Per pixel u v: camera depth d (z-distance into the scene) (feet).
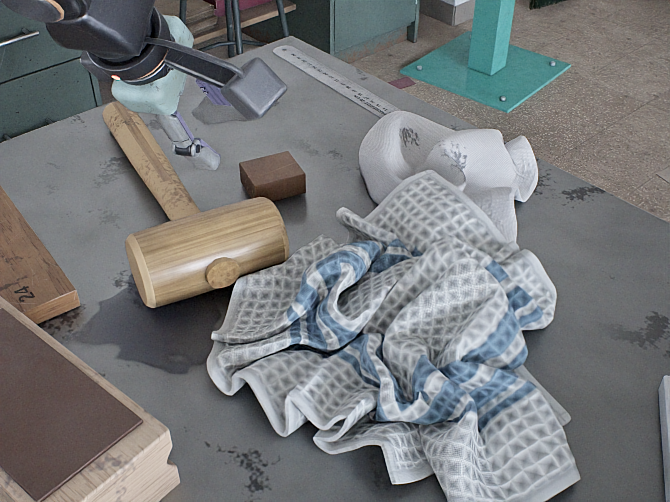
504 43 9.034
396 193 2.073
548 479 1.486
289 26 9.297
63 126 2.555
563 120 8.414
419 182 2.069
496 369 1.586
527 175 2.293
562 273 1.998
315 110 2.639
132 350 1.788
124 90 1.475
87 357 1.771
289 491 1.504
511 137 8.141
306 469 1.543
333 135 2.515
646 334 1.831
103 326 1.847
